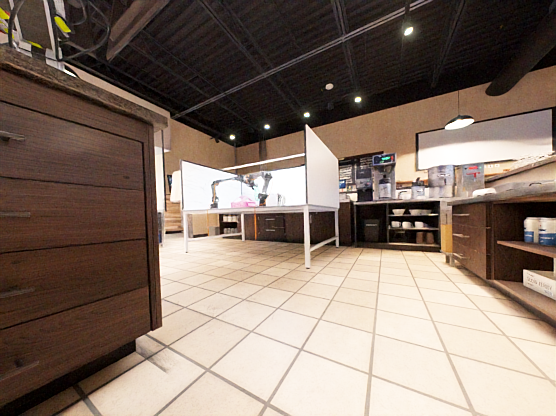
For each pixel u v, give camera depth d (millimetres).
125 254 542
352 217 2689
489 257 997
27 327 392
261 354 596
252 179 1970
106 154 509
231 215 3714
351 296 1007
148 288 603
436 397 446
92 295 480
